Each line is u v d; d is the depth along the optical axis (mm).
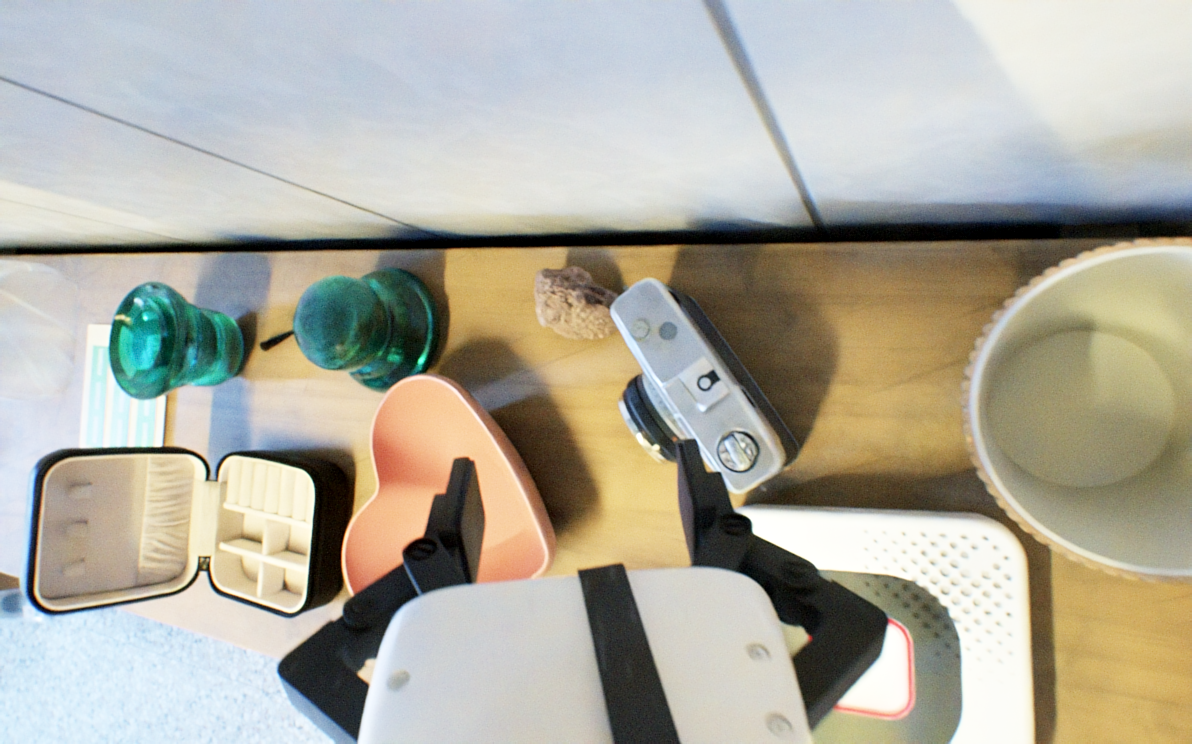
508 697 151
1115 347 303
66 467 435
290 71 224
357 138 285
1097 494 292
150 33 204
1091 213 315
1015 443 317
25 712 1898
